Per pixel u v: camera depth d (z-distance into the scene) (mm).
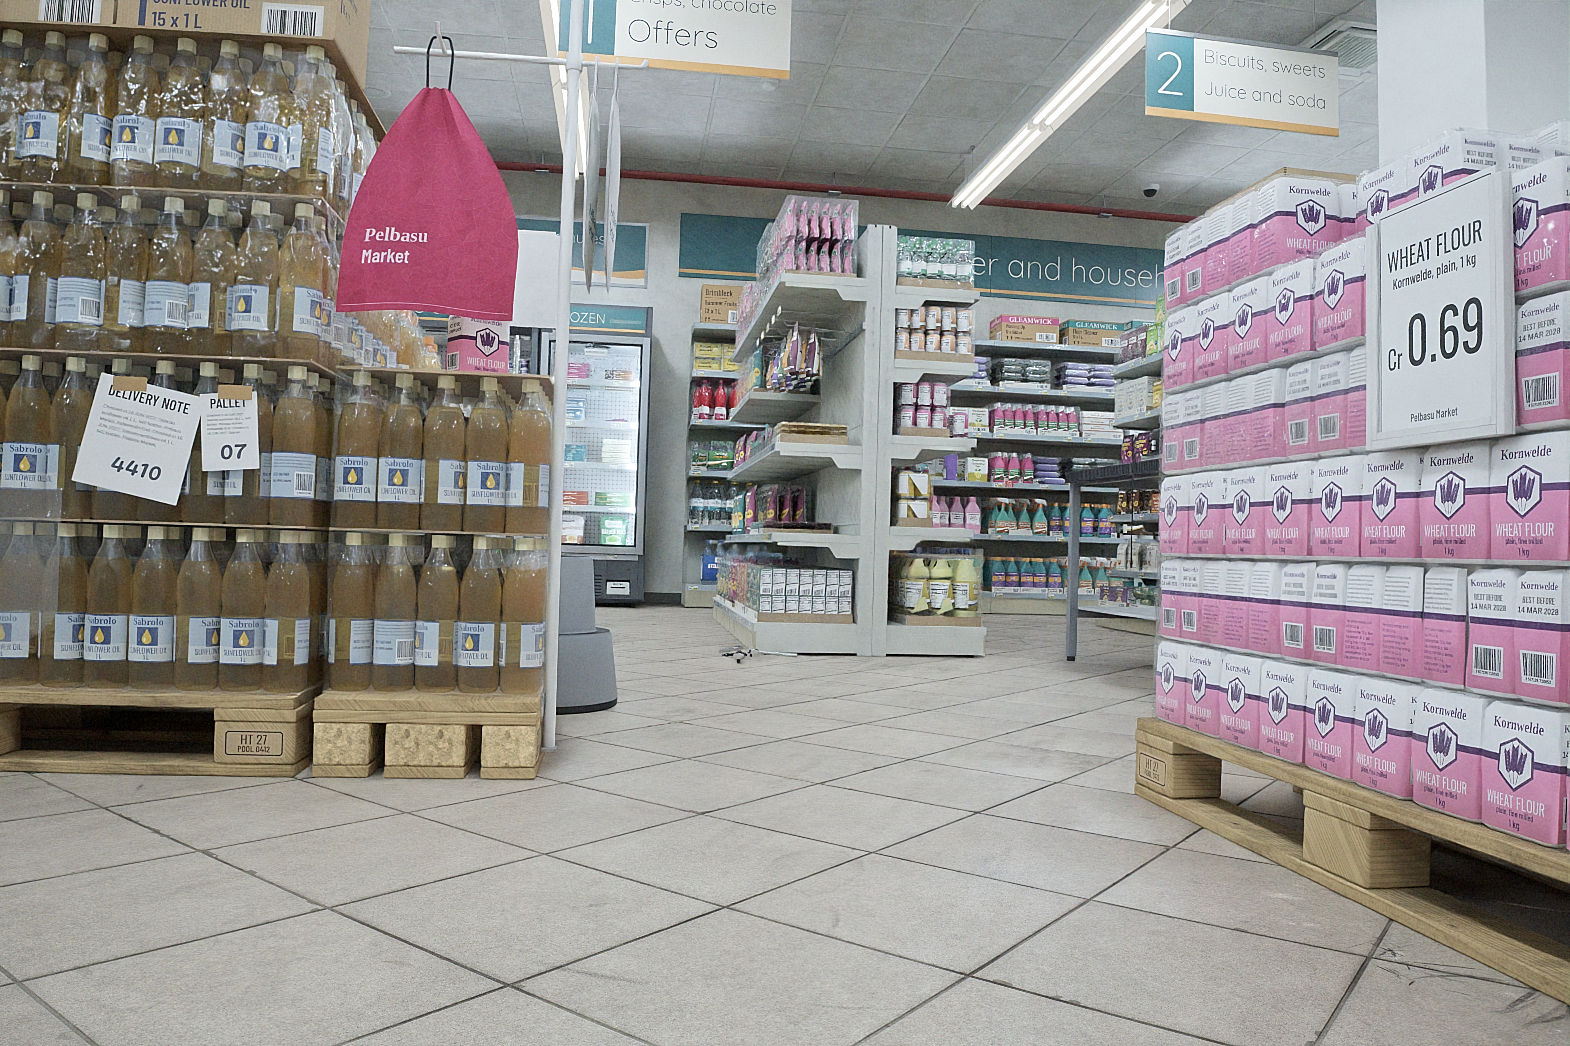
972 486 8089
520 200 8043
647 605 7818
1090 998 1087
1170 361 2004
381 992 1047
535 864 1493
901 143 7433
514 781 2006
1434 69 4027
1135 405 6655
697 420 7768
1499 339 1197
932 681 3768
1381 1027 1019
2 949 1092
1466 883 1492
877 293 4612
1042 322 8147
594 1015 1017
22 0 1936
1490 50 3773
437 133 2089
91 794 1760
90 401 2029
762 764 2242
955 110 6833
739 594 5337
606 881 1430
